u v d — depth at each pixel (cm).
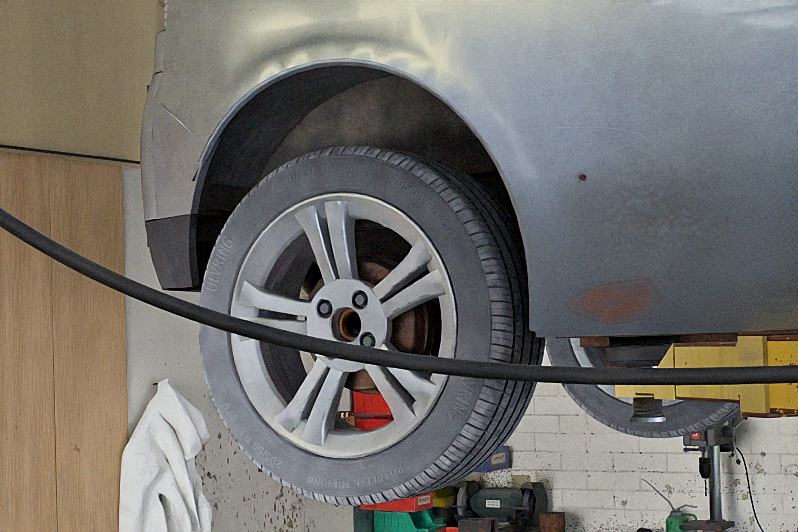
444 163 259.5
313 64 254.2
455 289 242.1
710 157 222.0
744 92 219.1
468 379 240.1
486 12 239.7
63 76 456.1
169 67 278.8
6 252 429.2
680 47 223.7
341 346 136.6
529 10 236.0
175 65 277.2
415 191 245.5
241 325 138.1
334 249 255.0
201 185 273.5
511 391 245.0
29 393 434.5
